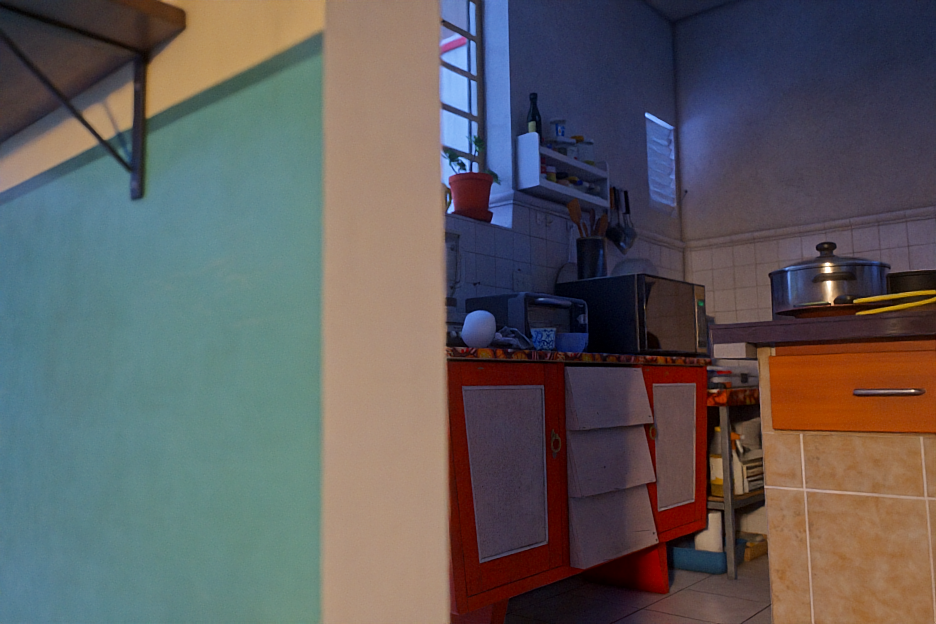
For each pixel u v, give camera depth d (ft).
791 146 11.974
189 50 2.627
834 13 11.681
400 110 2.331
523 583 6.441
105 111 3.049
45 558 3.143
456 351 5.944
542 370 6.897
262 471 2.179
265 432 2.182
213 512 2.333
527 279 9.451
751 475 10.241
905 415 4.309
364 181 2.194
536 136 9.347
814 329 4.531
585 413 7.151
